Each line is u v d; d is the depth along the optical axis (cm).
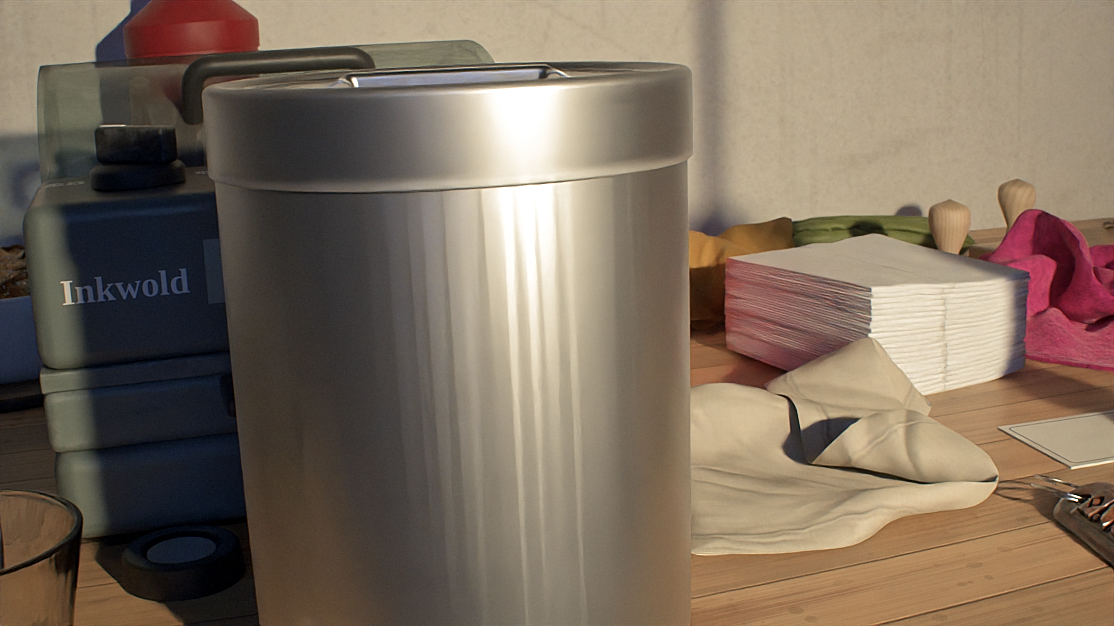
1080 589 38.3
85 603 40.1
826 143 96.8
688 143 32.0
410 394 29.1
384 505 29.8
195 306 42.8
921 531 43.6
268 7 81.7
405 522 29.8
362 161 27.8
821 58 95.2
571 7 88.2
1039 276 69.6
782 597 39.2
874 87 97.1
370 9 83.8
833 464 49.0
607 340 30.1
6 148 78.2
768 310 63.5
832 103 96.2
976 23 99.0
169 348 42.9
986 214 103.0
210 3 72.1
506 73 33.2
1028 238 74.1
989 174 102.3
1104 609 36.9
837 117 96.6
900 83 97.8
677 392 32.8
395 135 27.6
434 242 28.2
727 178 94.7
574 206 28.9
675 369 32.5
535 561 30.3
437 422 29.2
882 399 54.1
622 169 29.3
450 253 28.3
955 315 58.8
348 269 28.7
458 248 28.3
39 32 77.4
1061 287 71.3
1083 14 102.3
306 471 30.6
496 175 27.9
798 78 94.9
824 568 41.1
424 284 28.4
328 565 30.9
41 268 41.0
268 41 82.2
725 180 94.7
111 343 42.2
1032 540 42.2
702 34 91.7
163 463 43.6
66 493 42.8
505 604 30.3
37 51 77.6
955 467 45.8
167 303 42.5
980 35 99.3
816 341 60.3
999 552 41.5
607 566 31.3
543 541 30.2
